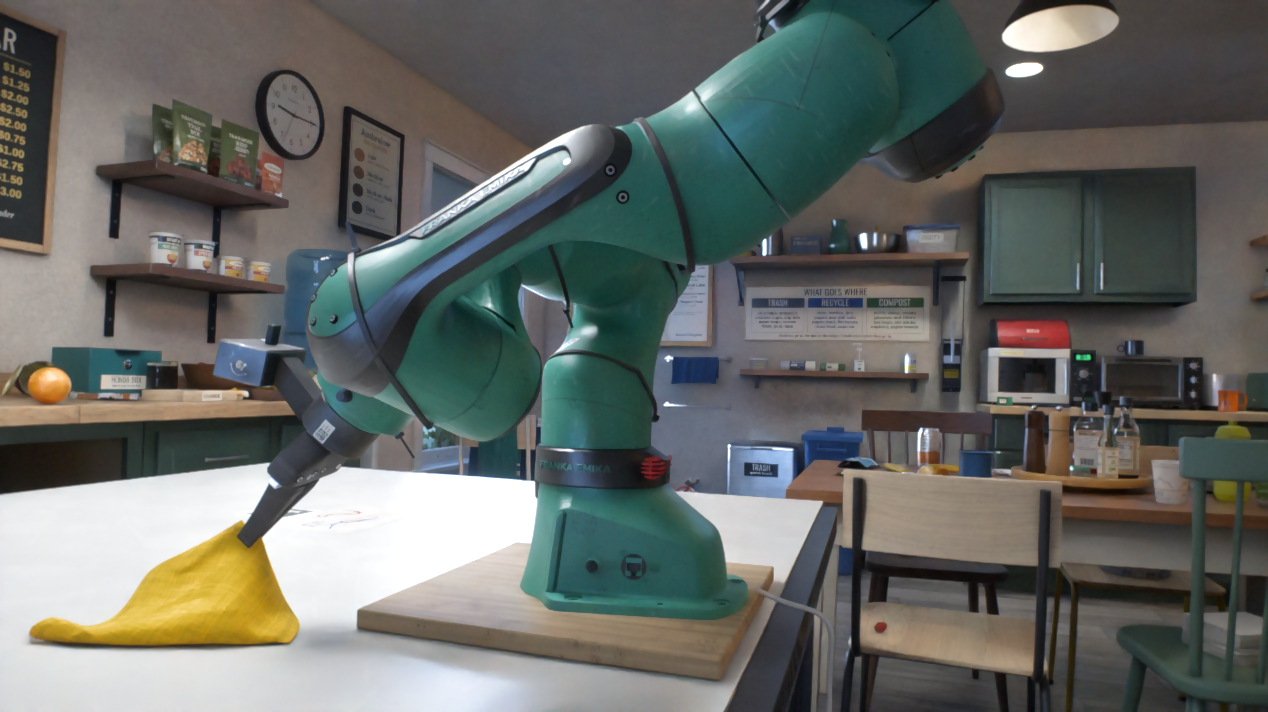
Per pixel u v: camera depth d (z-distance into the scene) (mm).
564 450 734
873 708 2369
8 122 1953
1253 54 3198
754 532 1180
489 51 3492
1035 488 1445
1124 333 4148
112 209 2255
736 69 493
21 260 2013
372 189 3413
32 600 711
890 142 565
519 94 4023
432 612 675
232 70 2678
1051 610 3464
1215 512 1579
